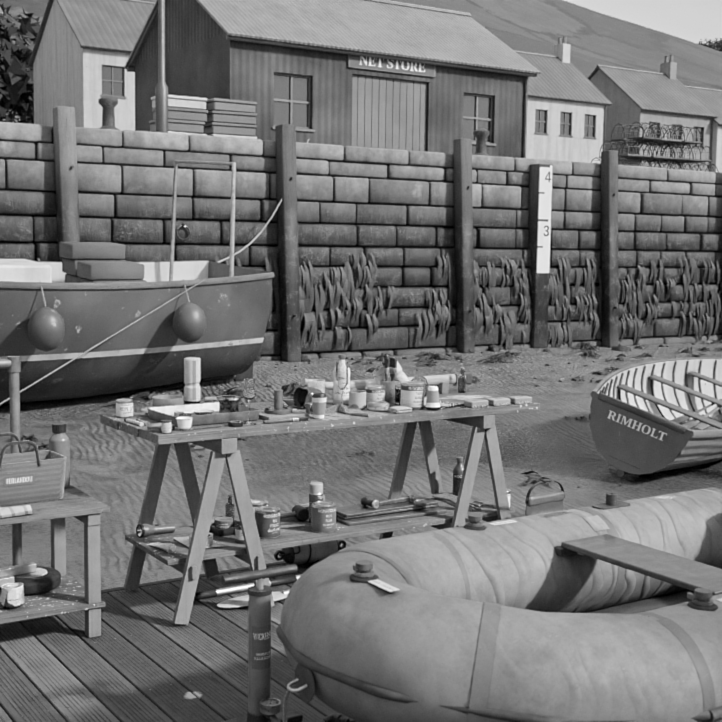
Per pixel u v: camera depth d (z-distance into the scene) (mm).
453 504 5618
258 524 4944
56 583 4592
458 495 5339
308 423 4799
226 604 4825
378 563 3155
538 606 3666
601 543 3693
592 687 2606
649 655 2683
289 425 4749
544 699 2584
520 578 3603
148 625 4605
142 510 5041
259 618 3594
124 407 4844
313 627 2827
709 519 4131
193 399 5071
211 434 4555
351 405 5177
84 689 3938
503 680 2601
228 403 4816
